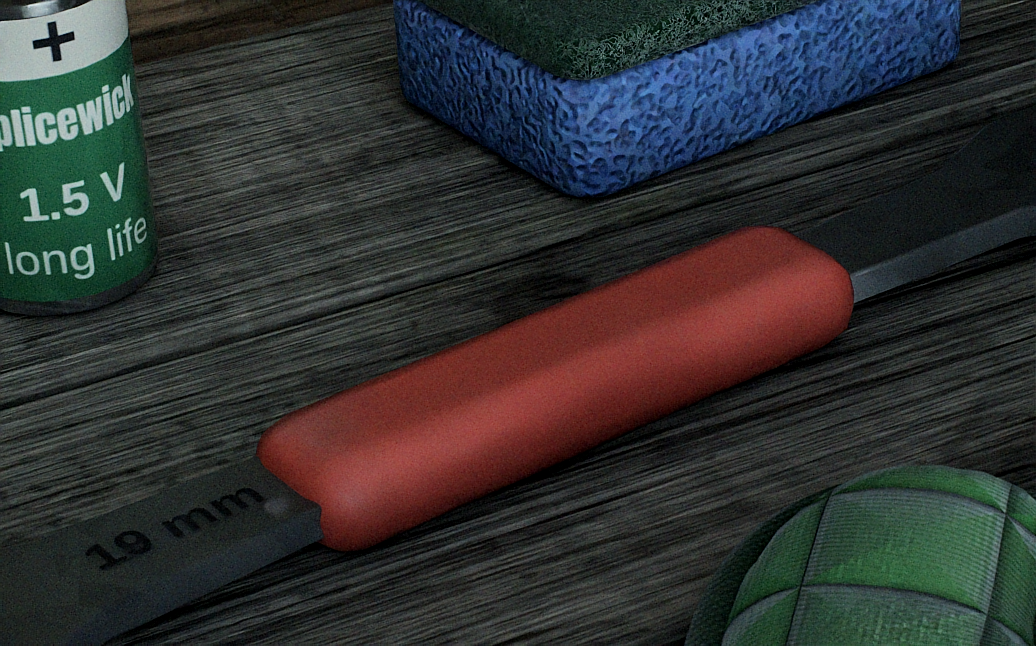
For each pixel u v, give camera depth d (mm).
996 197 488
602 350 441
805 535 379
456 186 529
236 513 417
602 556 423
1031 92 550
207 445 456
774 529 395
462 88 537
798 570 371
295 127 555
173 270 507
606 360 440
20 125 474
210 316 492
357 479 417
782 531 386
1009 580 373
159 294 500
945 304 481
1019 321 475
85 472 451
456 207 522
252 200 529
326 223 519
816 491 435
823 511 383
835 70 539
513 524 432
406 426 425
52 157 478
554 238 513
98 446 458
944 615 359
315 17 625
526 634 407
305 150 546
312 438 424
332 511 417
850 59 541
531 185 528
